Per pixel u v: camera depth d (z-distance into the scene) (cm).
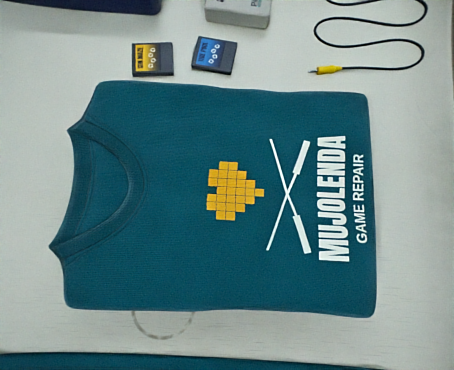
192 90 39.2
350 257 35.2
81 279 35.0
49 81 45.7
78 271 35.3
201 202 36.7
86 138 39.5
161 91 39.2
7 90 45.4
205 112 38.9
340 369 37.4
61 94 45.3
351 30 47.6
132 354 38.1
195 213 36.2
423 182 42.8
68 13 48.0
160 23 47.8
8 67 46.1
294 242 35.8
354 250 35.4
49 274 40.2
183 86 39.3
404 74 46.1
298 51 46.9
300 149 38.3
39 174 42.9
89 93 45.4
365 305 34.0
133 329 38.8
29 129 44.2
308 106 38.8
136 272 35.1
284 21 47.9
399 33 47.5
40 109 44.8
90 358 37.7
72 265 35.7
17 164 43.2
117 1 45.4
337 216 36.9
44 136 44.0
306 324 39.0
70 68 46.2
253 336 38.7
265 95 39.1
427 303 39.6
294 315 39.2
